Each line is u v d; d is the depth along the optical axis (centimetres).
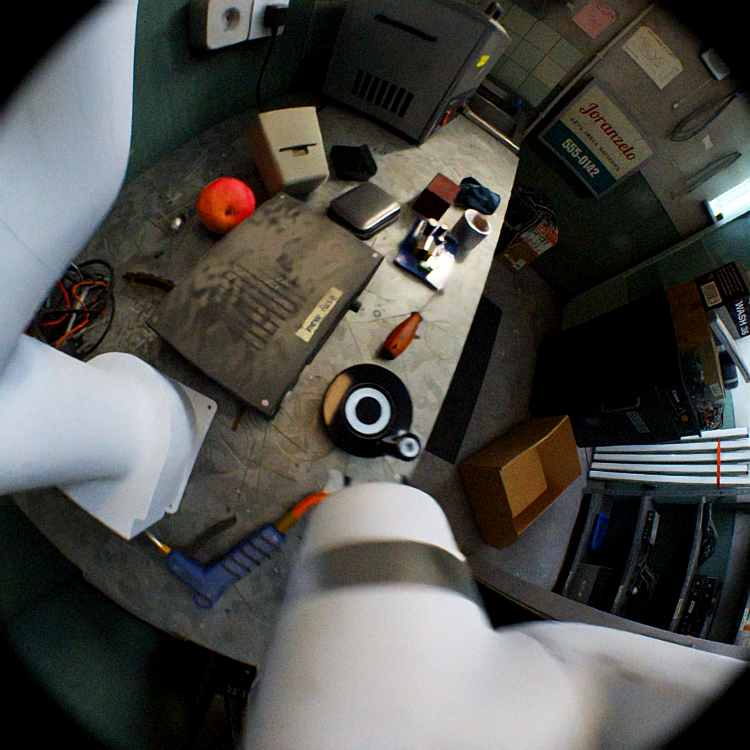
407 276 37.1
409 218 40.3
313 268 24.9
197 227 27.8
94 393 10.1
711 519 74.4
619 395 95.7
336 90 39.1
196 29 12.1
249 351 21.4
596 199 118.0
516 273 180.8
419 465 120.8
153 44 10.1
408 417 29.0
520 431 136.1
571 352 138.3
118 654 26.3
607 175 97.0
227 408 25.4
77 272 17.1
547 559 136.6
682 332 73.3
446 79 31.1
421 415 33.0
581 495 159.4
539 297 185.2
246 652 18.8
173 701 24.3
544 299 187.4
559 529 145.0
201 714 21.9
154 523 19.7
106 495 13.4
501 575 92.9
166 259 25.6
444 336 36.9
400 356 33.8
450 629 5.1
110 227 22.9
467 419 135.1
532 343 168.5
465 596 6.6
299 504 24.8
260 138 23.6
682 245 92.8
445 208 38.3
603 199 115.0
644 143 68.3
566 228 147.7
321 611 5.6
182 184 27.9
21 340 5.5
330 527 10.5
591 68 55.5
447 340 37.0
